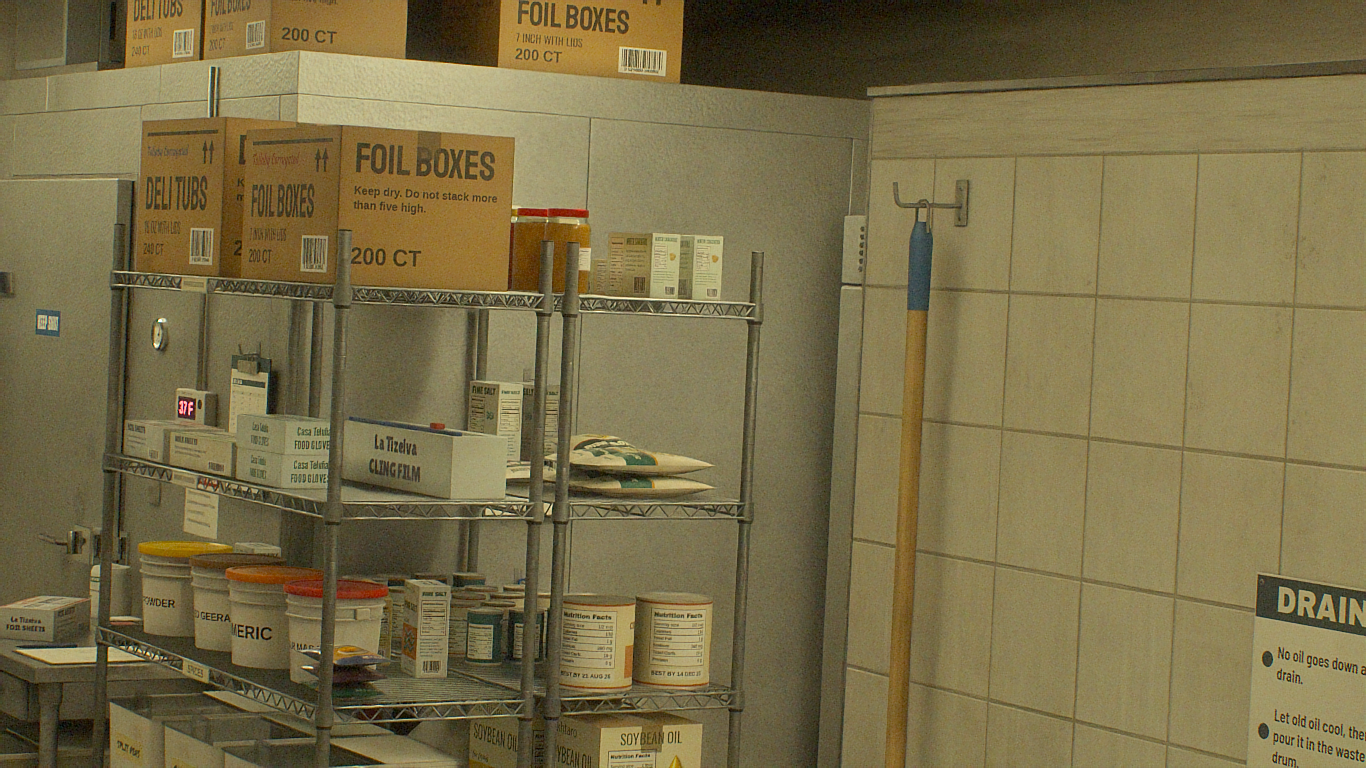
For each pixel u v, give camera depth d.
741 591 5.857
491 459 5.619
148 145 6.330
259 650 5.862
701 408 7.245
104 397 7.527
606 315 7.090
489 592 6.497
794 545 7.410
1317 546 2.820
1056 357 3.171
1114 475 3.083
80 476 7.667
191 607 6.291
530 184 6.963
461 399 6.898
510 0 6.985
